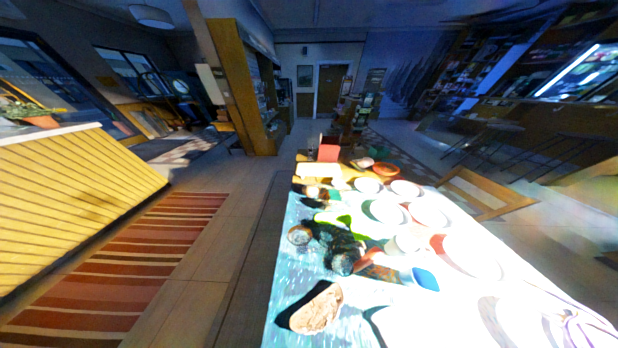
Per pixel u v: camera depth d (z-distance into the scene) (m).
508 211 0.731
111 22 2.753
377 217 0.626
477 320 0.355
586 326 0.345
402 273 0.421
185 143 3.213
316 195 0.764
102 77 2.652
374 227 0.589
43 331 0.750
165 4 2.409
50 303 0.847
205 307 0.830
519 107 2.045
